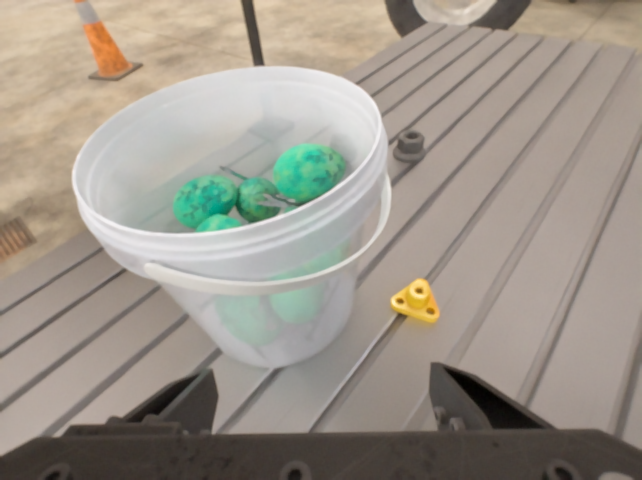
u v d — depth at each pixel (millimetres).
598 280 334
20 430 288
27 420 293
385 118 582
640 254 350
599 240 369
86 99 2672
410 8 2409
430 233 396
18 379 320
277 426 272
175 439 59
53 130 2356
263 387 306
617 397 265
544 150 482
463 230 408
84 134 2273
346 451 54
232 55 3050
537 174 449
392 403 276
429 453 53
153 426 66
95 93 2738
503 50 729
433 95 622
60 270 410
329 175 260
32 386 322
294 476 50
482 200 425
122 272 408
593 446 52
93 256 421
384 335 329
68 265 415
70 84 2926
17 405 303
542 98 579
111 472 54
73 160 2057
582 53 684
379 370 295
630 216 386
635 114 521
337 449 55
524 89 606
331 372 297
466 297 335
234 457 55
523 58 713
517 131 520
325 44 3015
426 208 441
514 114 553
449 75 672
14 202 1816
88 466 55
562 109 550
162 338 345
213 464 54
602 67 635
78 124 2384
